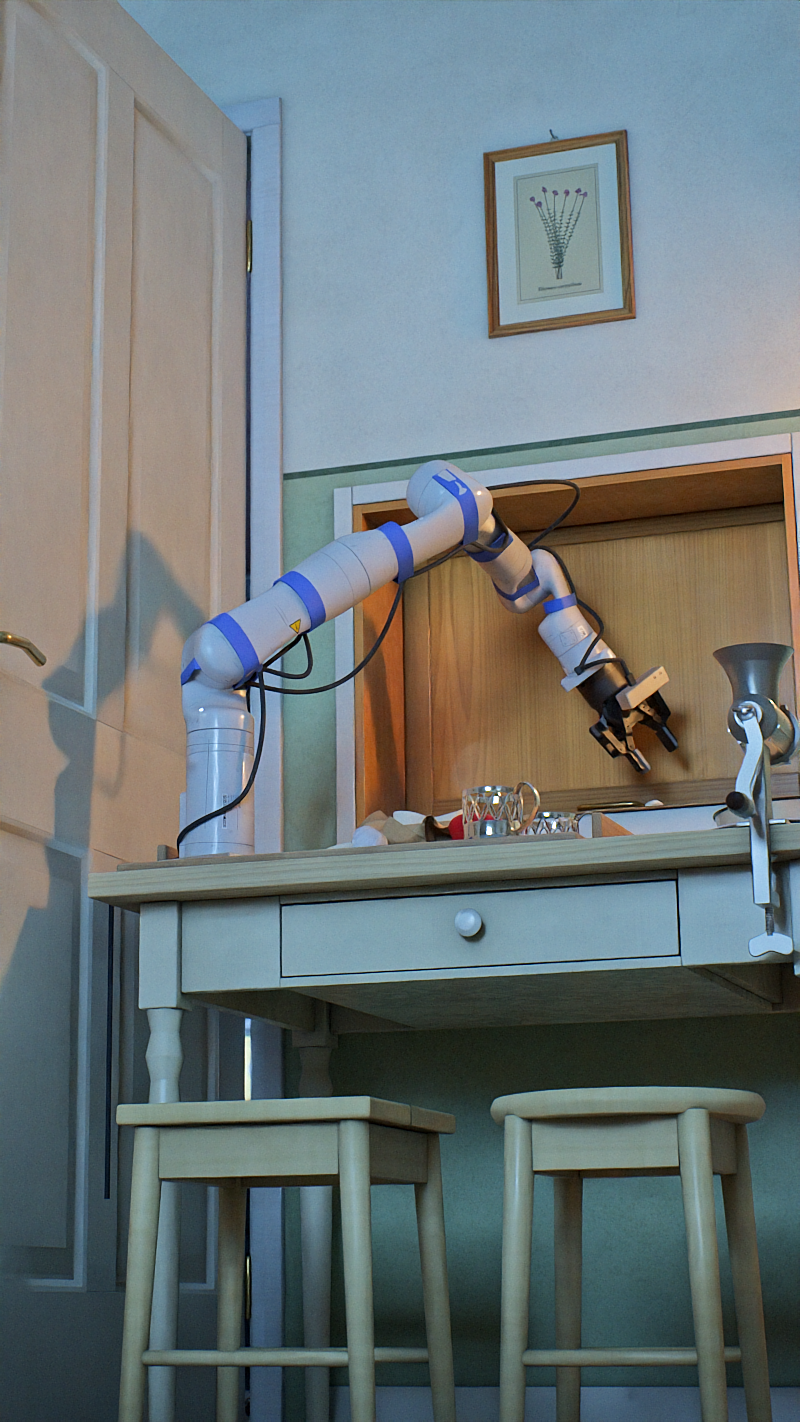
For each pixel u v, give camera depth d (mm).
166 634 3889
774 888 3127
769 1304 3596
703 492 4053
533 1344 3699
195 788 3477
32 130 3652
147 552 3858
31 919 3377
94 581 3674
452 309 4206
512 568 3886
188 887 3329
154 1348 3243
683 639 4119
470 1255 3768
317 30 4449
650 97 4182
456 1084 3847
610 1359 2835
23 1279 3258
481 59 4316
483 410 4137
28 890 3379
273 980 3328
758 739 3052
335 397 4240
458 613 4271
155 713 3820
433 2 4380
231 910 3376
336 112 4389
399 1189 3834
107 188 3863
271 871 3293
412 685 4260
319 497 4200
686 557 4155
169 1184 3298
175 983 3361
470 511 3695
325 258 4318
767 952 3056
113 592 3722
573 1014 3635
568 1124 2936
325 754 4071
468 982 3281
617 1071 3766
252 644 3522
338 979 3296
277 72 4454
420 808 4196
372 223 4304
